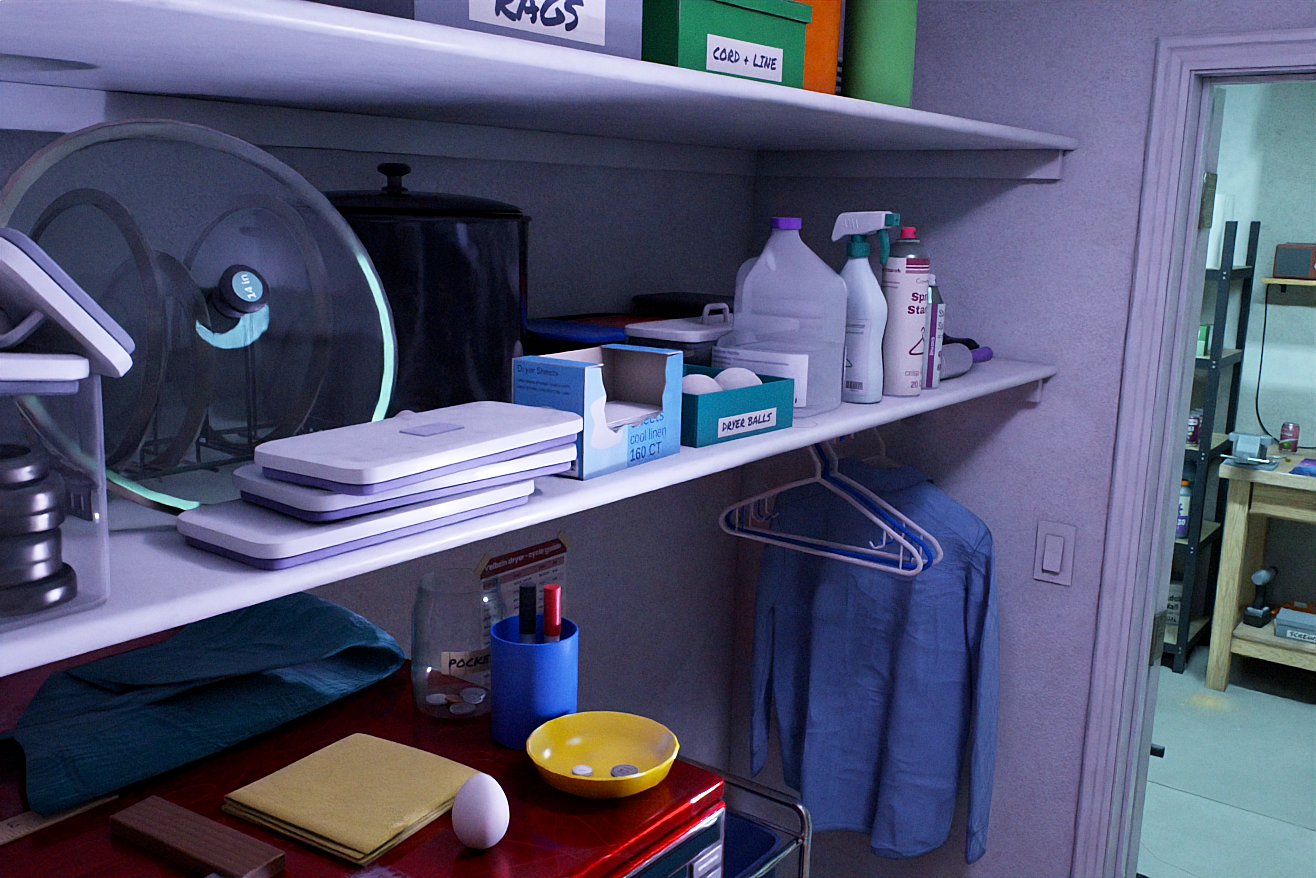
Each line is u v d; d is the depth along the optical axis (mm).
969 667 2225
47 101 1294
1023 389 2145
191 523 886
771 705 2612
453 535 977
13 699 1130
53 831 901
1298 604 4761
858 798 2378
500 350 1406
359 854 865
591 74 1041
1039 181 2098
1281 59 1837
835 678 2348
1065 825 2235
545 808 955
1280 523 4903
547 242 1985
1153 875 3313
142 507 1009
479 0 974
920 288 1678
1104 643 2126
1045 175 2068
